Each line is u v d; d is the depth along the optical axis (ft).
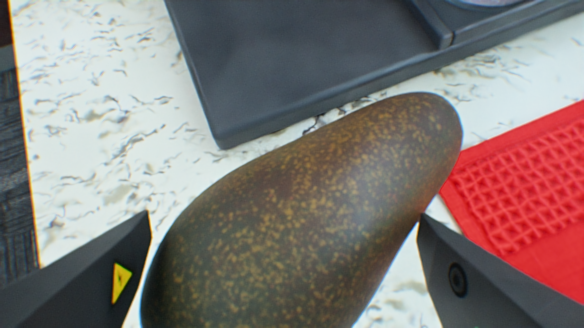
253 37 0.876
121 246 0.343
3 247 3.837
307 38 0.862
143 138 0.875
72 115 0.917
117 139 0.880
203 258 0.347
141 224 0.384
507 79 0.864
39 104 0.938
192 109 0.897
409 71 0.836
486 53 0.897
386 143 0.380
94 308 0.312
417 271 0.713
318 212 0.351
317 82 0.812
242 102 0.807
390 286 0.706
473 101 0.848
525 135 0.795
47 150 0.882
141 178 0.835
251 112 0.795
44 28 1.040
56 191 0.838
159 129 0.882
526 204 0.737
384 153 0.376
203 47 0.875
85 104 0.927
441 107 0.400
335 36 0.859
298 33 0.870
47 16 1.058
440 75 0.882
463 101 0.850
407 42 0.836
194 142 0.861
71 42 1.012
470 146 0.805
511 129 0.803
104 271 0.321
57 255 0.779
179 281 0.348
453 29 0.841
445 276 0.350
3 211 3.998
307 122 0.859
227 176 0.411
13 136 4.370
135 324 0.713
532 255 0.699
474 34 0.813
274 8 0.907
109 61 0.976
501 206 0.739
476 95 0.854
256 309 0.331
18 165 4.210
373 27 0.861
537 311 0.257
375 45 0.840
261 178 0.379
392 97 0.419
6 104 4.564
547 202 0.735
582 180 0.747
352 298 0.360
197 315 0.336
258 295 0.332
